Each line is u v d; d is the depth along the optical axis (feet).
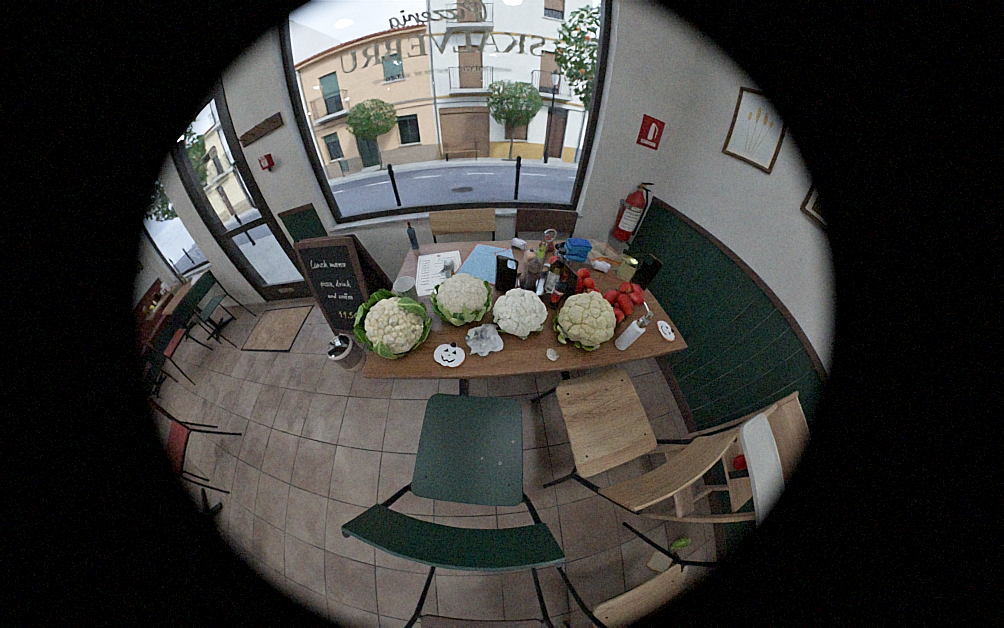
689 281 3.155
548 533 0.936
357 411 3.478
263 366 3.904
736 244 1.987
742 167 1.441
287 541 1.349
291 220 3.633
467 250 3.109
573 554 1.761
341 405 3.524
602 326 1.554
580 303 1.691
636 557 1.445
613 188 3.770
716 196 2.171
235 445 2.285
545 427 3.363
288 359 4.157
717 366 2.439
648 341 1.882
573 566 1.604
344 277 3.269
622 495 1.002
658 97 2.055
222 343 4.215
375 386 3.889
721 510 1.287
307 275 3.277
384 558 1.678
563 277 1.885
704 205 2.494
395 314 1.595
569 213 4.031
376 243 4.588
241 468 1.991
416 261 2.919
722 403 2.188
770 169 0.926
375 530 0.810
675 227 3.333
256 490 1.817
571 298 1.830
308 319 5.160
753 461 0.711
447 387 3.944
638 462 2.686
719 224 2.262
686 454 1.189
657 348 1.812
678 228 3.257
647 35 1.109
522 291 1.950
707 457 0.929
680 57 1.196
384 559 1.665
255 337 4.537
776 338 1.297
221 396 2.977
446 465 1.874
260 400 3.245
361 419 3.374
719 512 1.301
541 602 0.852
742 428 0.977
